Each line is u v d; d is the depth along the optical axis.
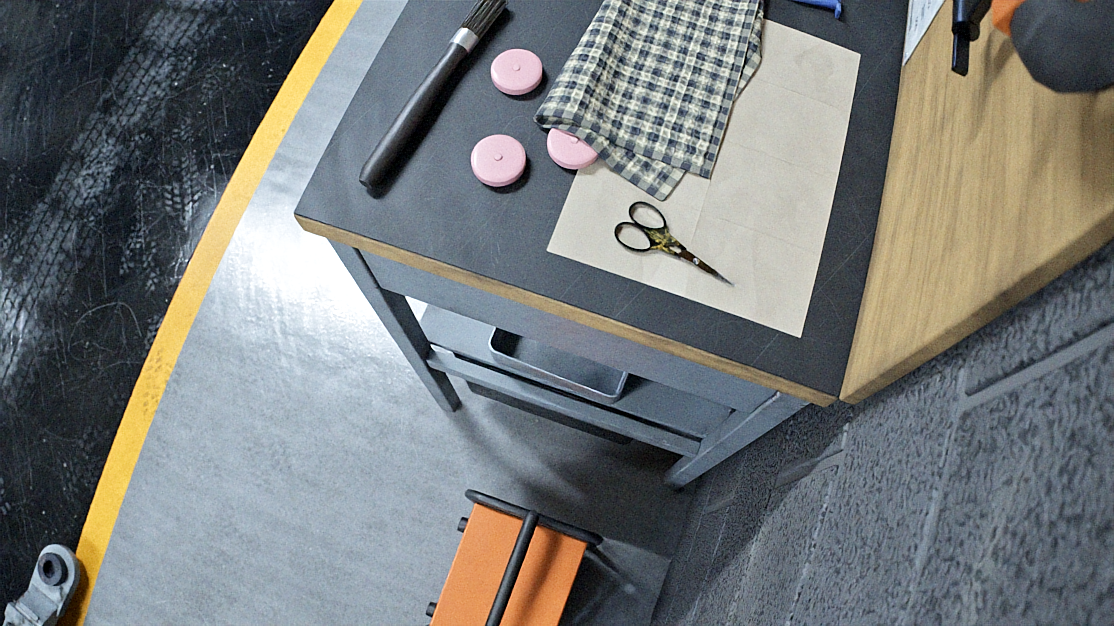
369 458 1.562
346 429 1.578
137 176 1.749
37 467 1.549
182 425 1.579
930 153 0.597
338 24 1.859
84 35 1.890
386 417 1.585
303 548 1.511
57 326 1.644
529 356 1.182
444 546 1.513
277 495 1.540
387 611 1.477
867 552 0.528
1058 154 0.351
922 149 0.623
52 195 1.743
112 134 1.787
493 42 0.775
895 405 0.580
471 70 0.765
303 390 1.600
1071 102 0.343
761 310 0.693
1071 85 0.265
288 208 1.715
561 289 0.700
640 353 0.774
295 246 1.689
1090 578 0.251
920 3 0.729
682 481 1.402
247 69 1.827
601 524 1.524
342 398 1.596
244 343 1.629
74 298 1.663
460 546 1.238
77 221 1.720
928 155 0.601
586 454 1.562
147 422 1.581
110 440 1.569
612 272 0.704
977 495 0.386
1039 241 0.356
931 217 0.555
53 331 1.640
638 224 0.711
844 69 0.767
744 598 0.826
